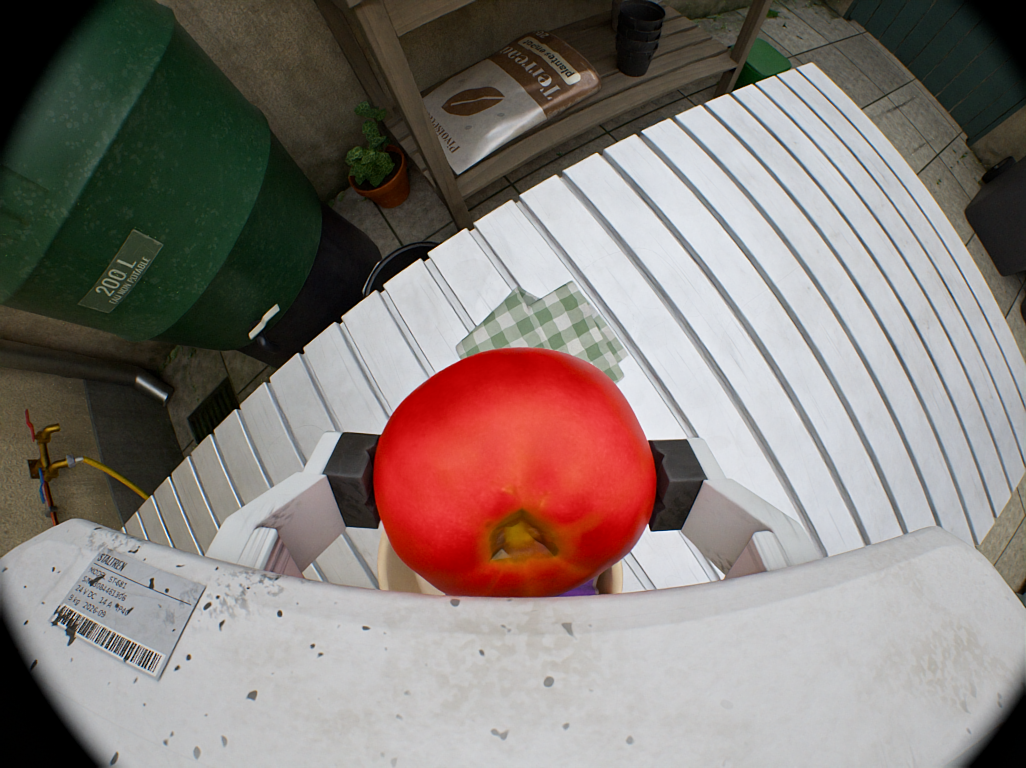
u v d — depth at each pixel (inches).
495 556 2.96
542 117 36.67
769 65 39.75
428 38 34.57
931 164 44.74
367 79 33.25
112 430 34.43
